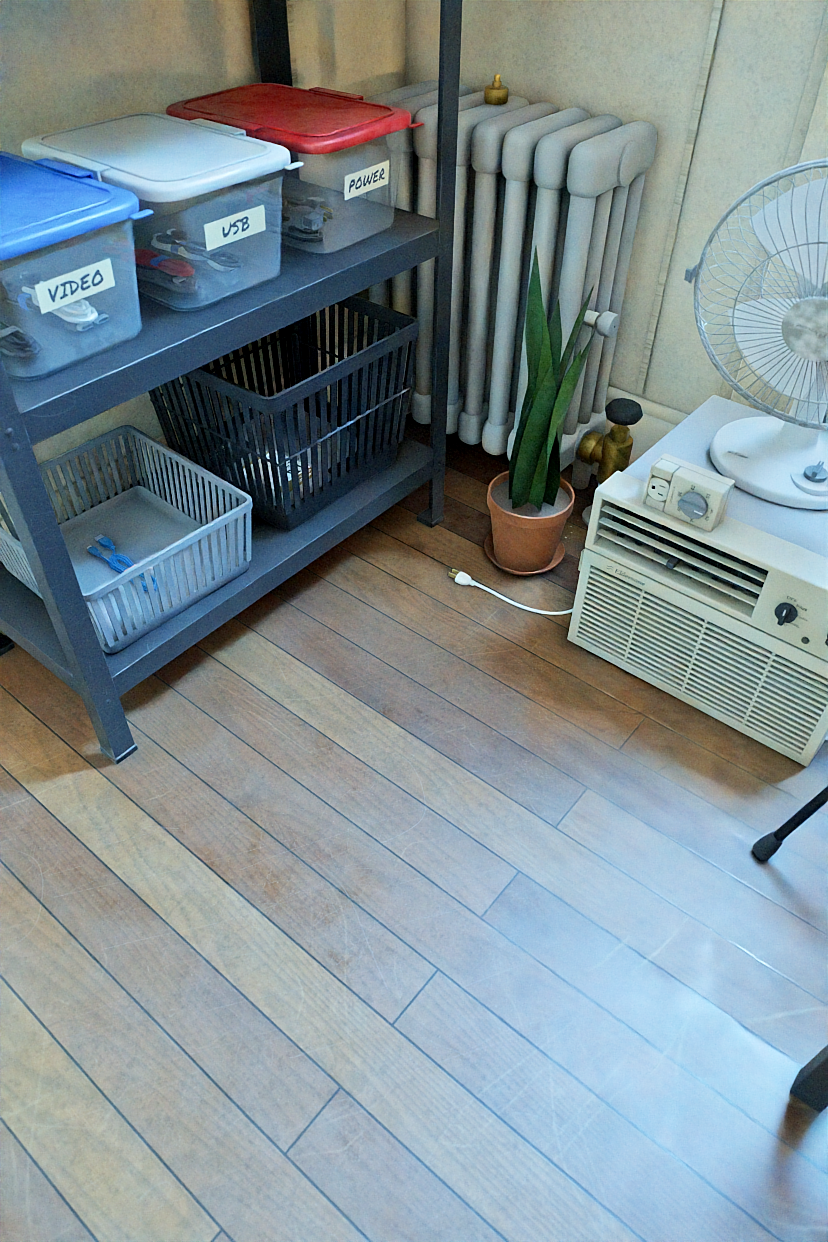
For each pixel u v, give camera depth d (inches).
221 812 46.24
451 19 42.65
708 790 47.42
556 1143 34.83
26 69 42.25
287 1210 33.09
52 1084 36.31
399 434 58.24
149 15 45.74
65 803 46.58
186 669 53.82
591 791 47.35
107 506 55.20
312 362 65.03
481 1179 33.89
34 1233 32.45
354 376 50.87
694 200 53.66
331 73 56.78
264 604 58.20
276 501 52.22
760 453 48.35
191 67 48.95
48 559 38.50
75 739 49.76
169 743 49.60
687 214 54.41
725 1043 37.69
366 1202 33.30
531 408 54.86
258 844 44.84
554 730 50.45
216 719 50.92
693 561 46.32
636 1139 34.94
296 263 45.62
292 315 43.65
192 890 42.91
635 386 63.61
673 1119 35.48
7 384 33.24
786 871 43.82
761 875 43.66
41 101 43.49
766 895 42.85
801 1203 33.29
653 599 49.27
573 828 45.63
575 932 41.42
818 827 45.72
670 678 52.23
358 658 54.59
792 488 46.65
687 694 51.55
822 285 36.96
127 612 48.77
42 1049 37.34
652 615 50.01
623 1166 34.23
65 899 42.50
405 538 63.48
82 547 52.99
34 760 48.65
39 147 40.73
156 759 48.77
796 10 44.94
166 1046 37.49
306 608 57.94
